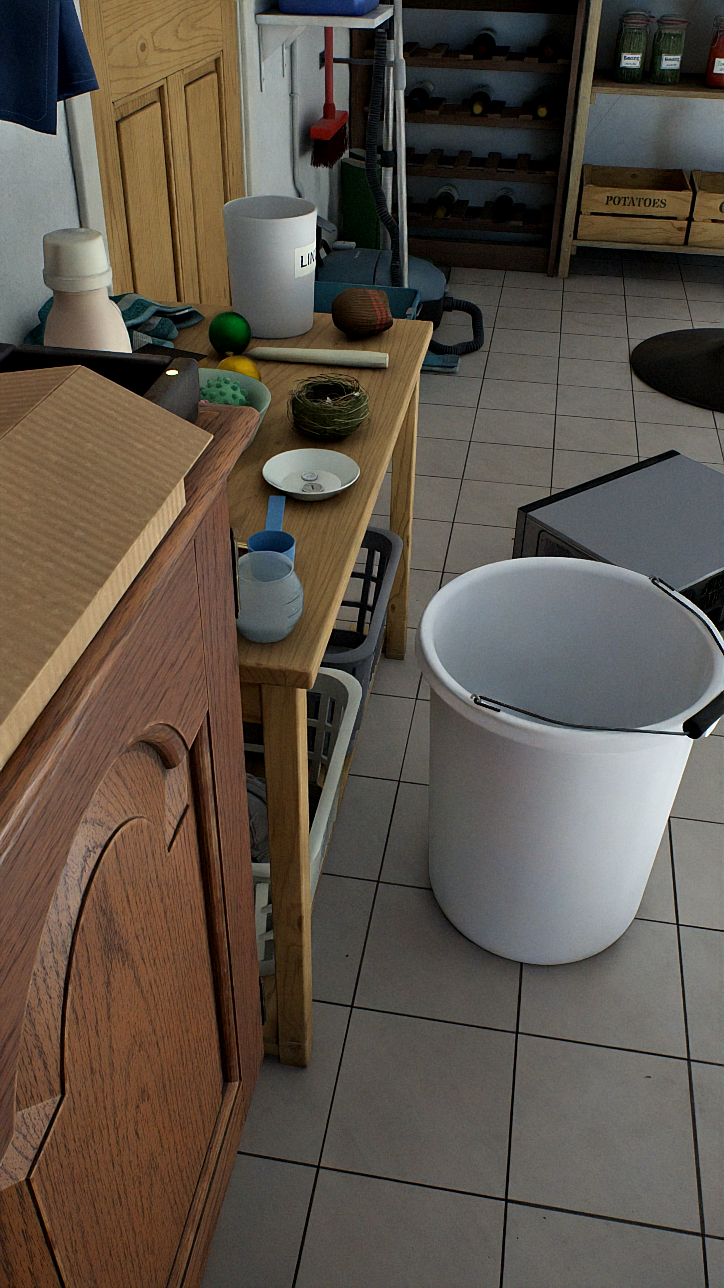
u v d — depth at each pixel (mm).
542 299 3498
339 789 1426
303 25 2330
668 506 2024
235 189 2349
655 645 1351
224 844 809
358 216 3350
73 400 517
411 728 1741
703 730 1093
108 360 645
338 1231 1096
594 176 3798
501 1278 1063
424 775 1652
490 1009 1314
